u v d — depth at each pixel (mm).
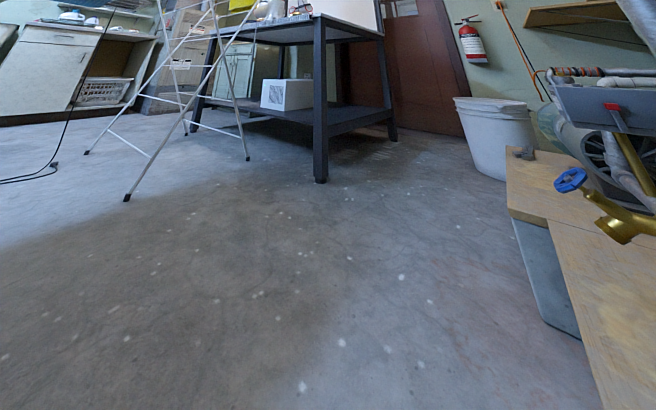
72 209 661
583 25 1274
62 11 2253
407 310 403
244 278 456
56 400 284
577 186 297
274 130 1587
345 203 726
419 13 1951
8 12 1993
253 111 1259
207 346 343
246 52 2266
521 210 449
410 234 594
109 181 826
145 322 373
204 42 2526
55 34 1759
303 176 905
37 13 2122
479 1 1626
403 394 297
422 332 369
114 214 643
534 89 1292
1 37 1577
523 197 497
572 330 369
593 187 537
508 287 452
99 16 2461
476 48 1441
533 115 1256
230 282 447
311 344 349
